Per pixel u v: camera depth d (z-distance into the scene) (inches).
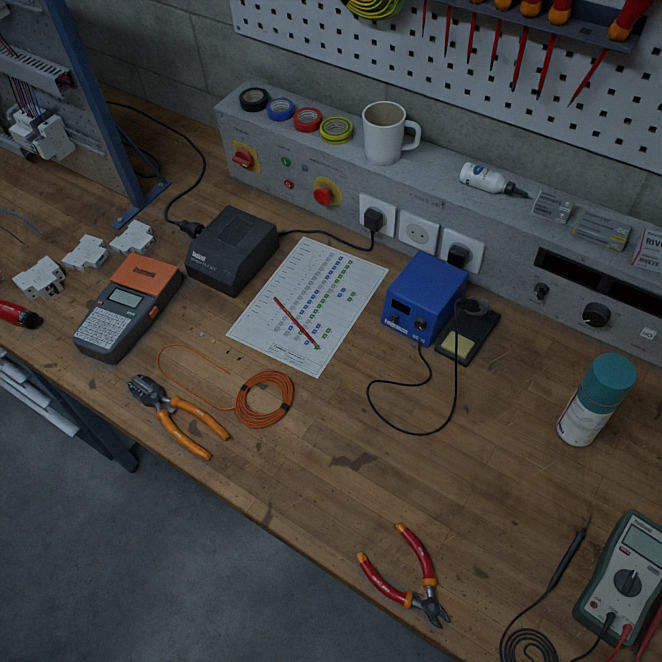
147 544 72.44
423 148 46.27
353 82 46.79
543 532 36.72
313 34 44.93
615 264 38.83
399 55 42.00
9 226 54.35
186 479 76.96
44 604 69.01
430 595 34.51
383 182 45.42
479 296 47.30
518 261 43.34
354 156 46.11
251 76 52.81
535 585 35.01
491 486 38.53
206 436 41.48
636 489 37.96
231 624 66.93
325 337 45.74
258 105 49.45
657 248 37.65
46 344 46.60
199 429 41.81
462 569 35.72
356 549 36.68
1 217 55.08
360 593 35.86
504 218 41.63
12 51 45.79
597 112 36.84
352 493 38.70
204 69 55.71
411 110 45.56
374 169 45.15
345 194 48.99
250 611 67.62
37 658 65.80
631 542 34.61
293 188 52.42
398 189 45.04
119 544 72.59
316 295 48.10
